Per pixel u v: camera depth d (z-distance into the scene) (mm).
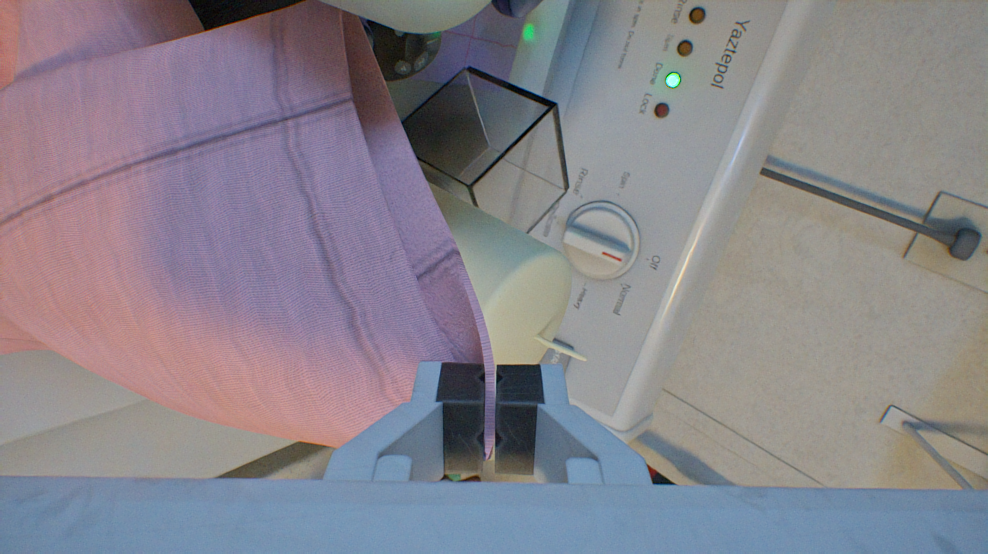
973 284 580
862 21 603
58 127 167
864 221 629
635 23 500
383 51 337
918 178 597
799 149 653
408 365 144
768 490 90
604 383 594
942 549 80
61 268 167
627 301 564
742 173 511
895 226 614
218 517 82
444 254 142
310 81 159
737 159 500
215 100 161
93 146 163
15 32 216
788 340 690
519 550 78
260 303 149
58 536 78
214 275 152
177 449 398
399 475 101
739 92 484
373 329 145
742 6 468
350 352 145
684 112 503
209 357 153
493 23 414
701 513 85
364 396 144
